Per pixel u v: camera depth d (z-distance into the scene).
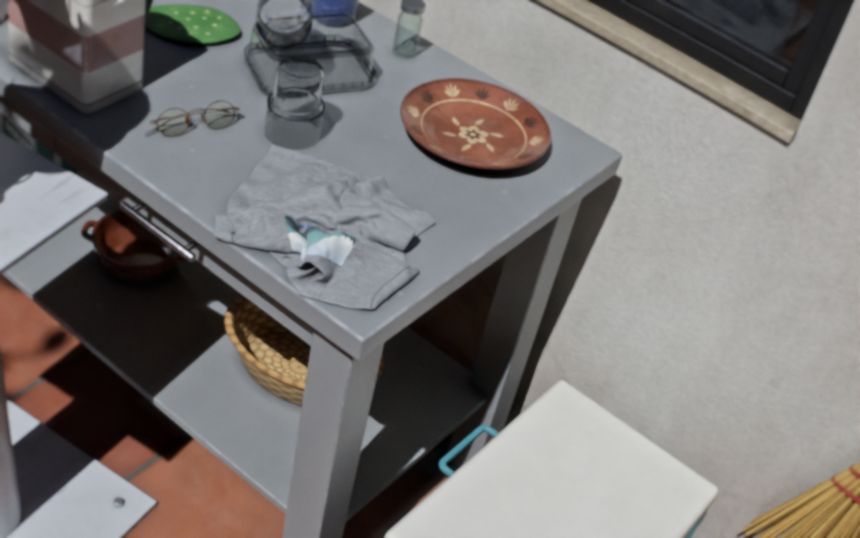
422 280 1.534
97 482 2.123
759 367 1.924
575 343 2.168
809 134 1.655
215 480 2.193
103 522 2.066
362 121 1.758
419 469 2.301
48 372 2.296
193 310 2.179
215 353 2.115
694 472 1.955
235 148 1.659
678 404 2.079
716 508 2.143
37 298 2.129
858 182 1.642
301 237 1.500
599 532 1.831
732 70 1.723
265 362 2.111
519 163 1.699
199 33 1.829
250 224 1.525
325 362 1.565
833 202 1.685
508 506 1.835
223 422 2.009
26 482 2.091
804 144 1.669
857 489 1.852
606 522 1.847
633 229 1.952
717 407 2.025
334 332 1.468
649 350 2.061
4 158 1.604
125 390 2.302
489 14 1.916
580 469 1.914
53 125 1.657
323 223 1.553
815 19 1.601
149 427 2.250
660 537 1.845
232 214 1.531
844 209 1.679
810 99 1.664
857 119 1.594
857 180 1.641
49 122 1.661
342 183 1.611
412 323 2.434
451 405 2.131
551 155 1.784
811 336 1.826
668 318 1.998
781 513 1.971
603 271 2.040
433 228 1.612
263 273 1.502
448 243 1.595
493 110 1.822
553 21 1.843
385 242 1.545
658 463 1.953
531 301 1.975
